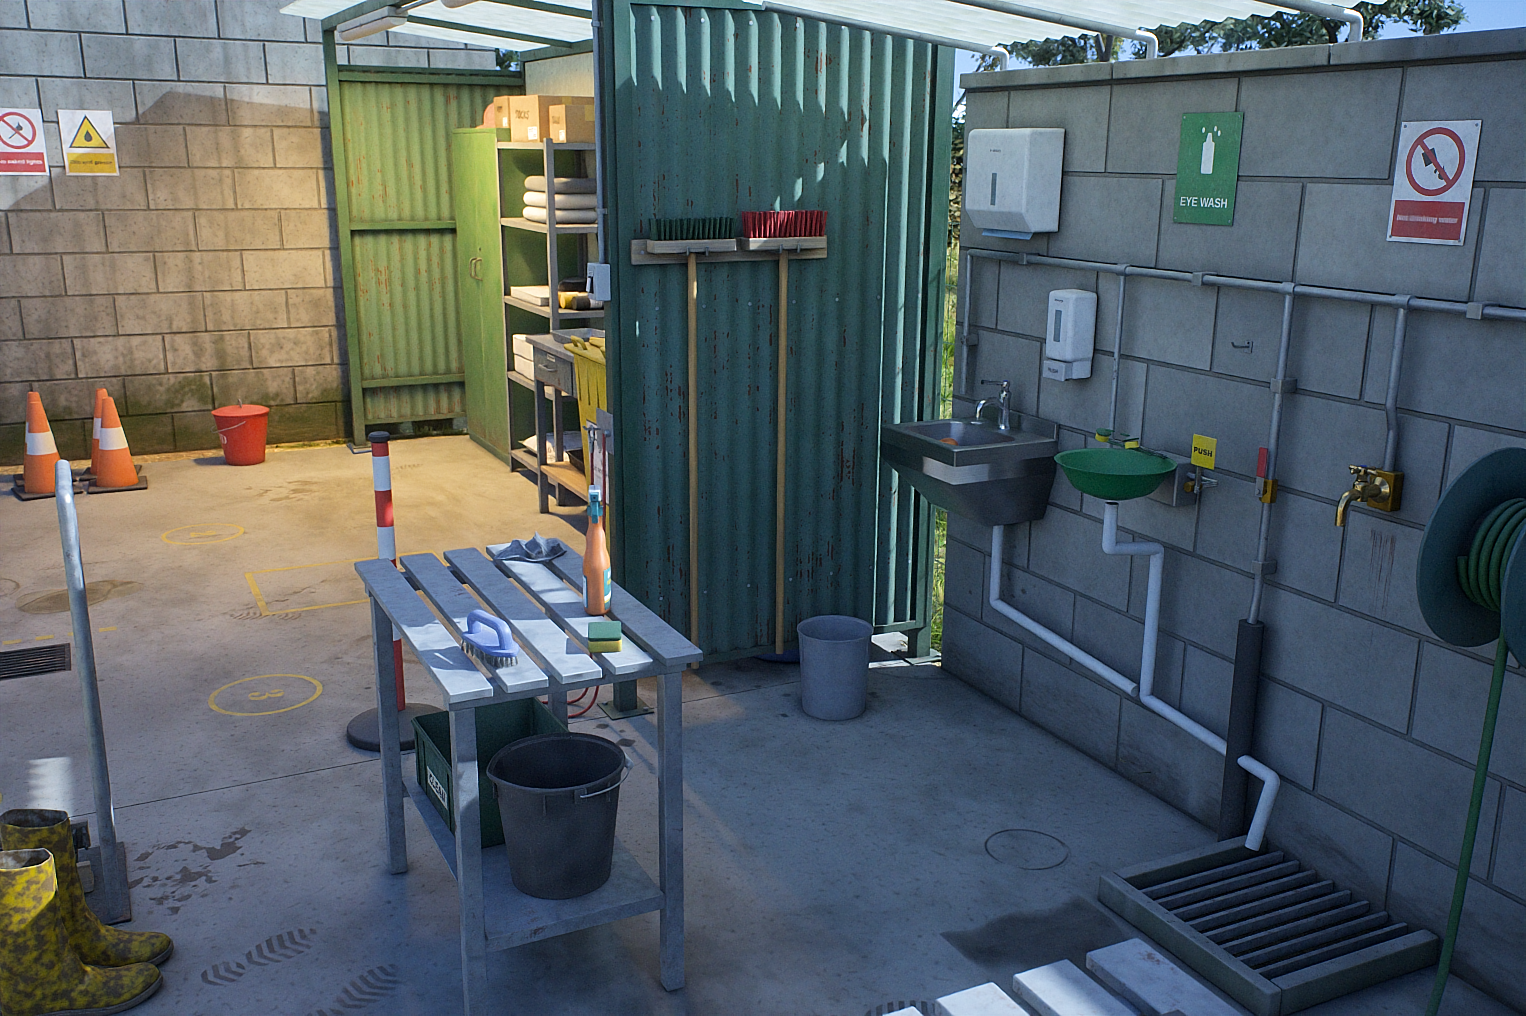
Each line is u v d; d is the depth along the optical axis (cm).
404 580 312.0
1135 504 374.9
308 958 304.1
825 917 320.3
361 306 796.6
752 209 412.1
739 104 403.6
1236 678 338.1
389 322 805.7
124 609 528.4
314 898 327.9
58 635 500.7
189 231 771.8
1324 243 309.9
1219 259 338.2
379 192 786.4
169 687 453.5
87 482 722.4
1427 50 279.8
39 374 756.2
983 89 416.2
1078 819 367.6
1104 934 314.5
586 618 287.6
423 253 805.2
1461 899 256.6
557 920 276.1
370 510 671.0
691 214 405.2
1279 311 323.2
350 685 455.3
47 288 748.2
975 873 340.0
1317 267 312.3
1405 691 304.0
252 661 476.1
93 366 766.7
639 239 399.7
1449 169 280.5
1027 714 430.2
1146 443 368.3
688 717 430.8
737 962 302.6
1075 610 403.8
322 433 829.2
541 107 669.1
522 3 581.5
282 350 808.0
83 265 753.1
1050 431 401.5
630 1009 286.3
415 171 793.3
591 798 277.7
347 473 745.4
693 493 418.0
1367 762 315.4
